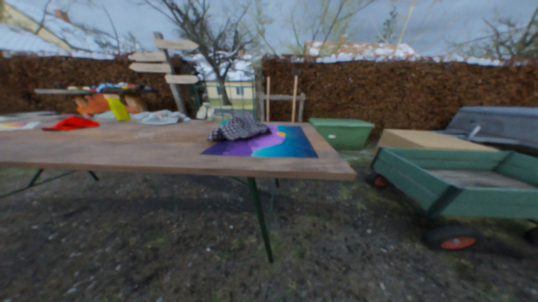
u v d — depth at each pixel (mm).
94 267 649
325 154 432
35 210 953
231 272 642
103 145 465
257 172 336
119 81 2415
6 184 1211
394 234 840
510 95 2307
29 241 755
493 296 582
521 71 2113
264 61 2189
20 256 686
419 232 856
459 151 1022
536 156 2109
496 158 1039
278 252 729
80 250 718
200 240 780
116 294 563
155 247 739
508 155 1019
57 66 2350
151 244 754
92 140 512
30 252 704
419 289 598
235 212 973
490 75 2192
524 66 2058
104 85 1802
